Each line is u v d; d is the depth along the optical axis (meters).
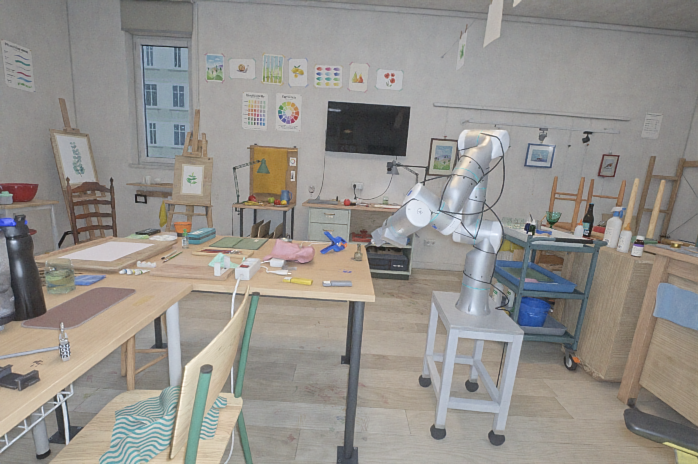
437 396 1.447
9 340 0.715
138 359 1.876
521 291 1.968
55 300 0.928
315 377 1.829
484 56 3.632
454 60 3.645
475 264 1.420
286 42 3.626
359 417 1.549
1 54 2.930
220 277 1.177
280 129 3.813
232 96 3.747
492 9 2.332
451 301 1.584
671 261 1.571
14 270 0.774
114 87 3.738
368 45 3.623
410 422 1.538
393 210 3.412
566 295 1.976
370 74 3.684
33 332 0.754
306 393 1.692
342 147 3.749
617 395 1.828
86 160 3.577
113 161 3.908
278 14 3.569
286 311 2.645
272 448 1.343
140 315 0.877
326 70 3.678
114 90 3.745
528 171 3.881
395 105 3.651
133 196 3.992
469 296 1.453
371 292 1.164
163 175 3.936
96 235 4.096
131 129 3.864
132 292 1.014
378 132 3.711
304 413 1.551
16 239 0.770
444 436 1.437
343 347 2.161
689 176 3.738
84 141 3.565
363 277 1.325
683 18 3.286
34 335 0.742
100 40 3.637
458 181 1.182
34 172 3.345
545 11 3.394
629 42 3.583
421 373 1.930
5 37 2.952
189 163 3.339
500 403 1.383
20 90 3.133
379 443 1.405
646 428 0.628
